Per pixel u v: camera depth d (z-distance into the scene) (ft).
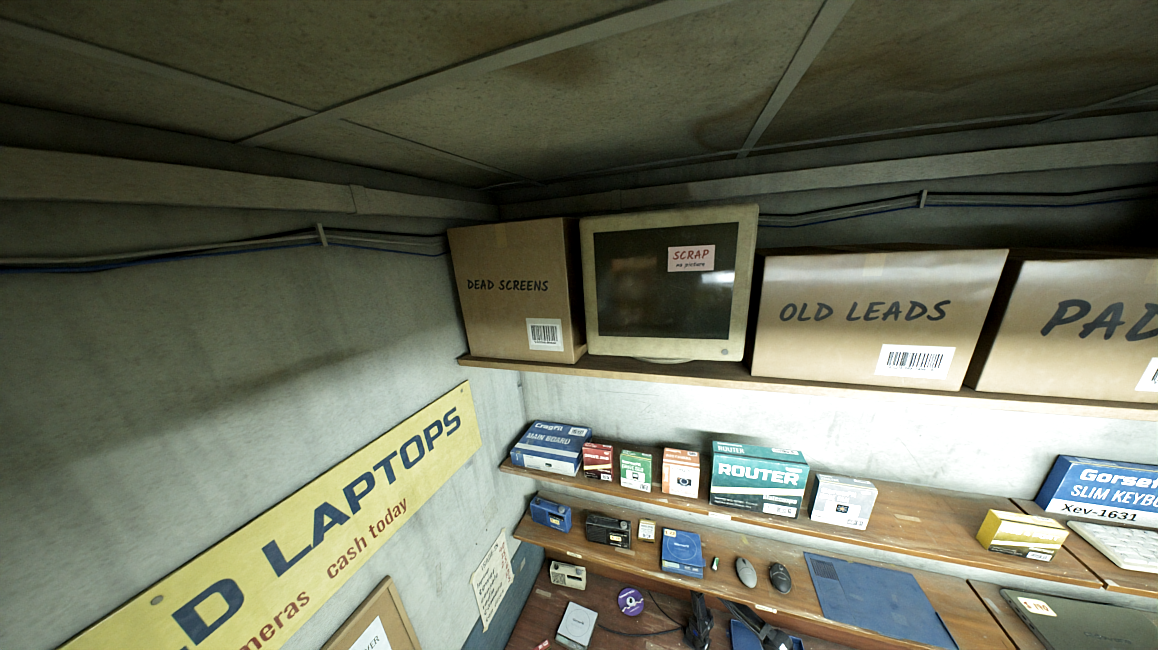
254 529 1.638
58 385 1.094
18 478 1.020
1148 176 1.960
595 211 3.285
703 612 3.913
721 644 4.109
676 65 1.149
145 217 1.273
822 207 2.640
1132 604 2.782
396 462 2.476
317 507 1.935
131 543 1.265
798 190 2.586
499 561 4.027
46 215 1.055
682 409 3.708
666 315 2.221
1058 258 1.554
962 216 2.358
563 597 4.829
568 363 2.725
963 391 1.848
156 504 1.331
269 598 1.705
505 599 4.230
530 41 0.943
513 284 2.650
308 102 1.209
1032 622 2.729
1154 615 2.699
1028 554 2.303
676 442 3.884
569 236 2.463
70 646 1.098
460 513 3.285
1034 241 2.262
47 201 1.055
